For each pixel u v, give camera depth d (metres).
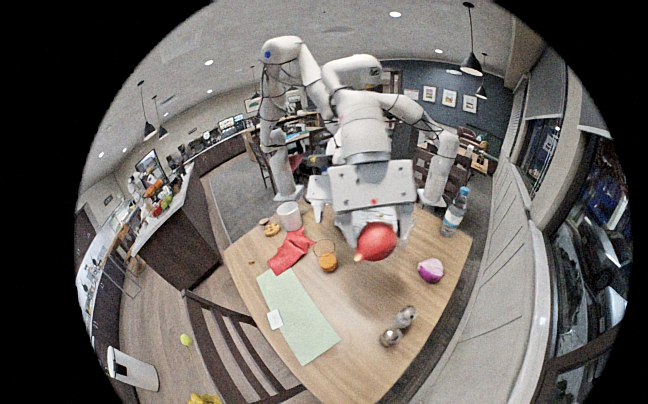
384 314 0.399
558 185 0.307
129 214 1.378
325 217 0.655
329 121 0.353
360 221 0.618
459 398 0.360
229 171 3.392
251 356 0.393
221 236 1.690
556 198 0.333
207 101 2.514
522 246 0.614
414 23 0.604
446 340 0.921
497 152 2.512
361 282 0.464
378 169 0.220
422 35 0.907
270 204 2.051
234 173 3.184
